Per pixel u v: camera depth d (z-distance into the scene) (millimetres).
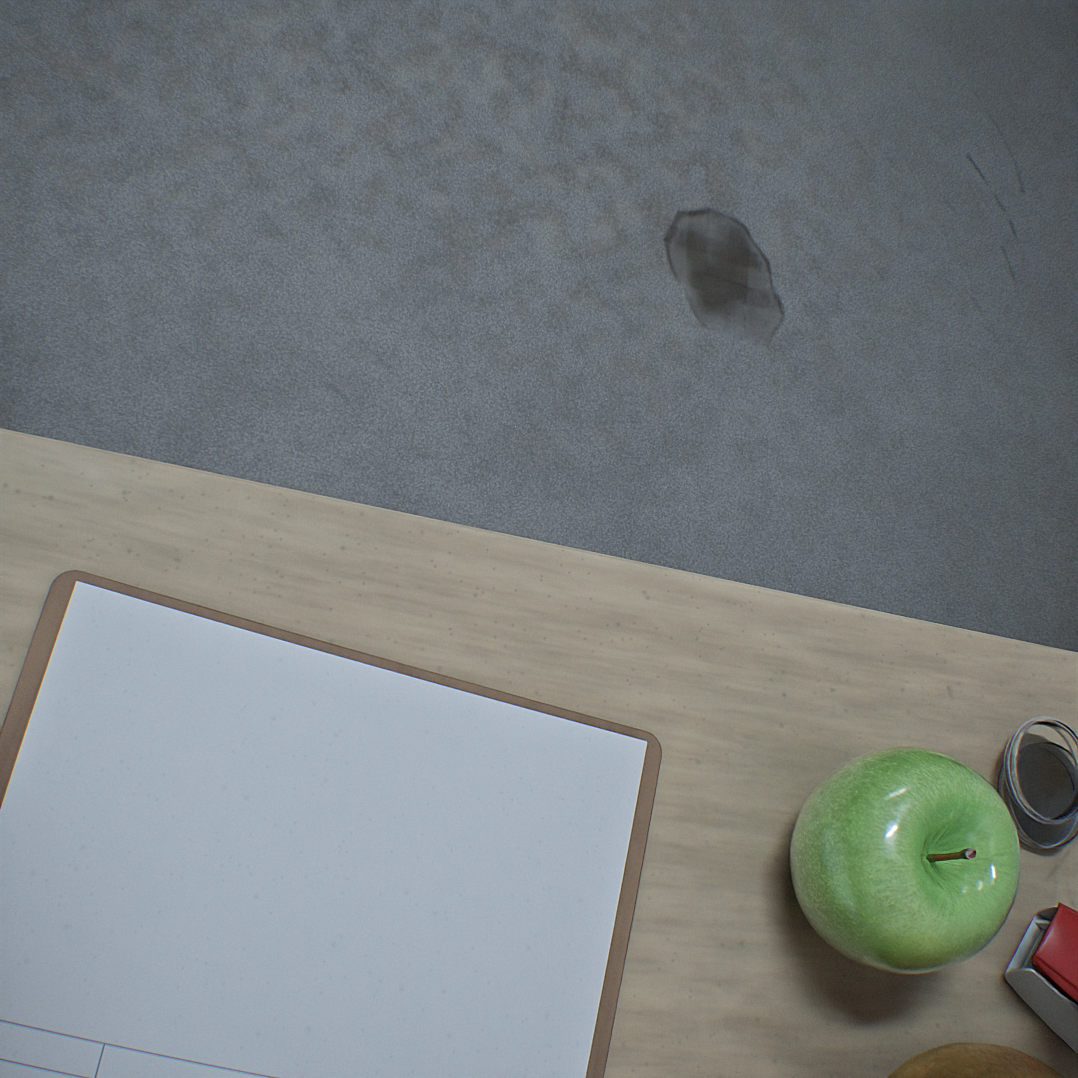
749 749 430
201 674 364
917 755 385
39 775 339
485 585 411
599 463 1425
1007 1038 436
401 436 1343
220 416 1273
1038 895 459
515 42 1557
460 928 371
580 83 1577
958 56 1884
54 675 348
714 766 423
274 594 384
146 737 353
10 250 1237
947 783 374
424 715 386
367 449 1324
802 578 1485
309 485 1288
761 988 406
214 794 356
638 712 419
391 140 1445
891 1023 421
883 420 1603
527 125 1525
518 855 385
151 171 1321
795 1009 409
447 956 367
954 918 357
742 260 1590
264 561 386
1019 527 1642
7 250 1236
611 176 1551
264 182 1368
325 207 1387
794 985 411
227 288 1316
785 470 1520
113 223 1288
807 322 1602
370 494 1310
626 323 1494
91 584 361
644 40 1641
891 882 357
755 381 1542
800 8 1777
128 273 1278
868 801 371
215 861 351
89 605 358
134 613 362
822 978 416
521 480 1381
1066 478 1703
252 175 1365
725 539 1459
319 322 1345
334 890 361
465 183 1466
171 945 339
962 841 376
